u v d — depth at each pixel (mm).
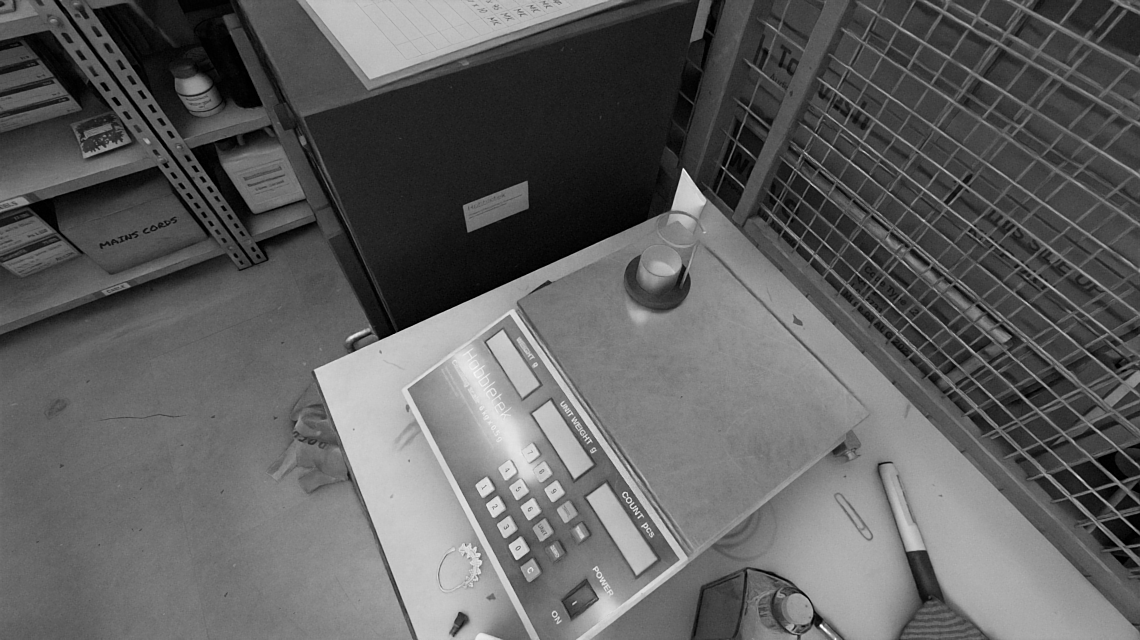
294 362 1584
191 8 1432
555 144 651
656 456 461
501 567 460
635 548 440
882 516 538
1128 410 1621
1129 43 606
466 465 501
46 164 1325
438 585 487
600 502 460
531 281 679
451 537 509
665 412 483
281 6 549
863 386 618
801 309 674
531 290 671
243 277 1742
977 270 878
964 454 612
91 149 1340
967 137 435
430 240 660
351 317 1678
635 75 636
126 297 1681
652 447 465
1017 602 501
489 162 616
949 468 569
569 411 498
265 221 1721
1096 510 1450
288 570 1283
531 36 539
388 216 595
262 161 1601
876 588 502
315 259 1795
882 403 607
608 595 432
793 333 654
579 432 488
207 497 1366
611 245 718
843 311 618
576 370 502
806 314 670
